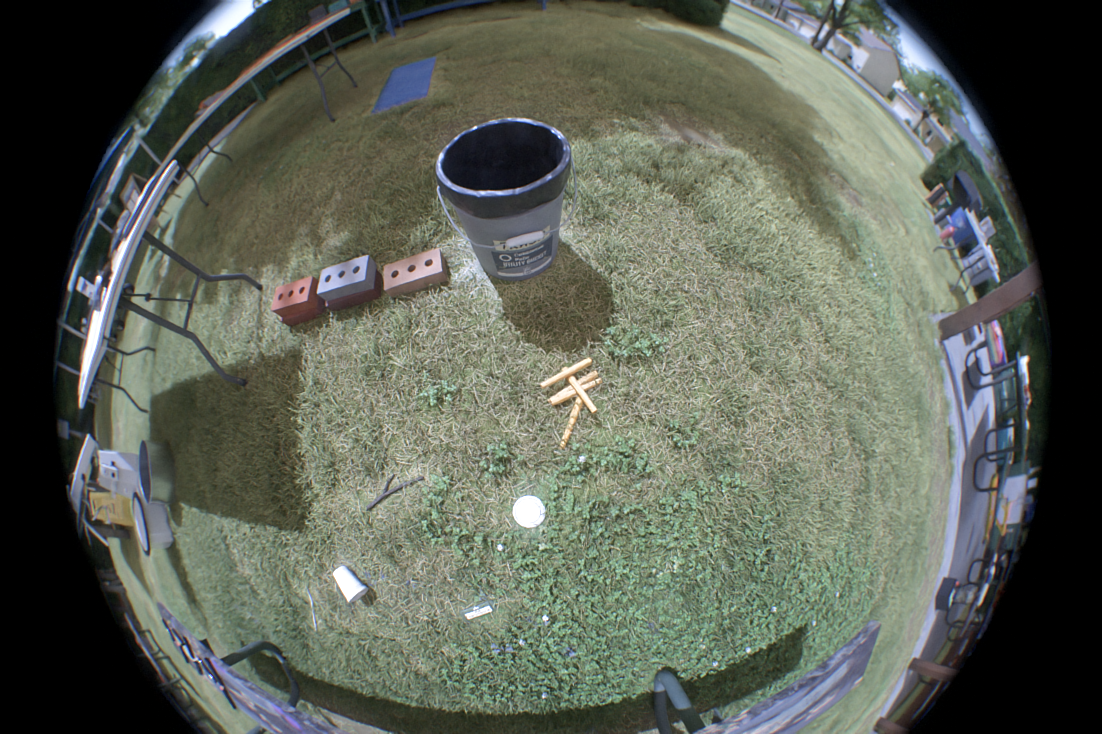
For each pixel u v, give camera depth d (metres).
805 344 0.856
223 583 0.565
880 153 1.382
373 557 0.692
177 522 0.595
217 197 1.100
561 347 0.826
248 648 0.395
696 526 0.732
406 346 0.823
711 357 0.836
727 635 0.613
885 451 0.724
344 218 0.948
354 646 0.610
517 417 0.779
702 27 1.830
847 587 0.635
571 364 0.829
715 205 0.939
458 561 0.708
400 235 0.927
